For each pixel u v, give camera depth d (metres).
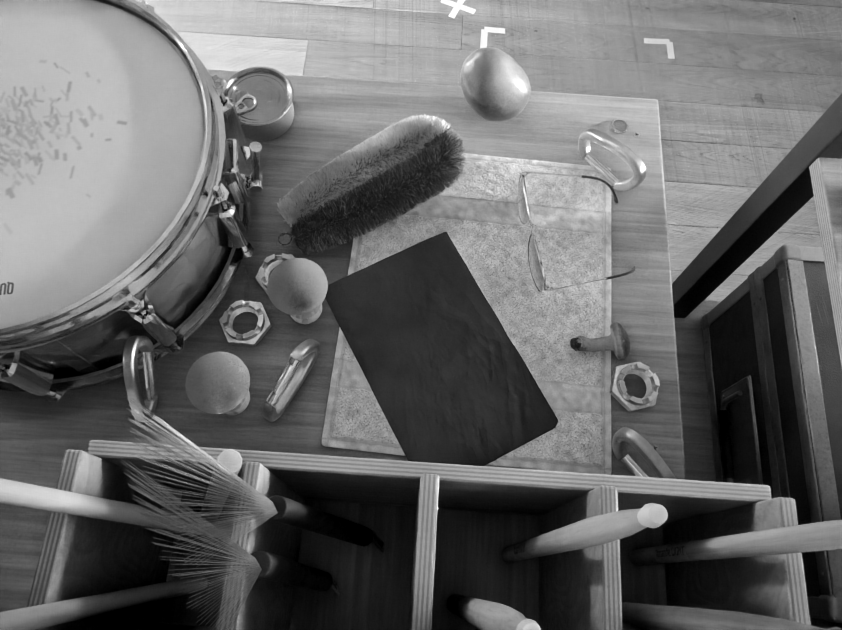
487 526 0.646
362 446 0.679
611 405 0.704
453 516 0.649
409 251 0.753
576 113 0.833
